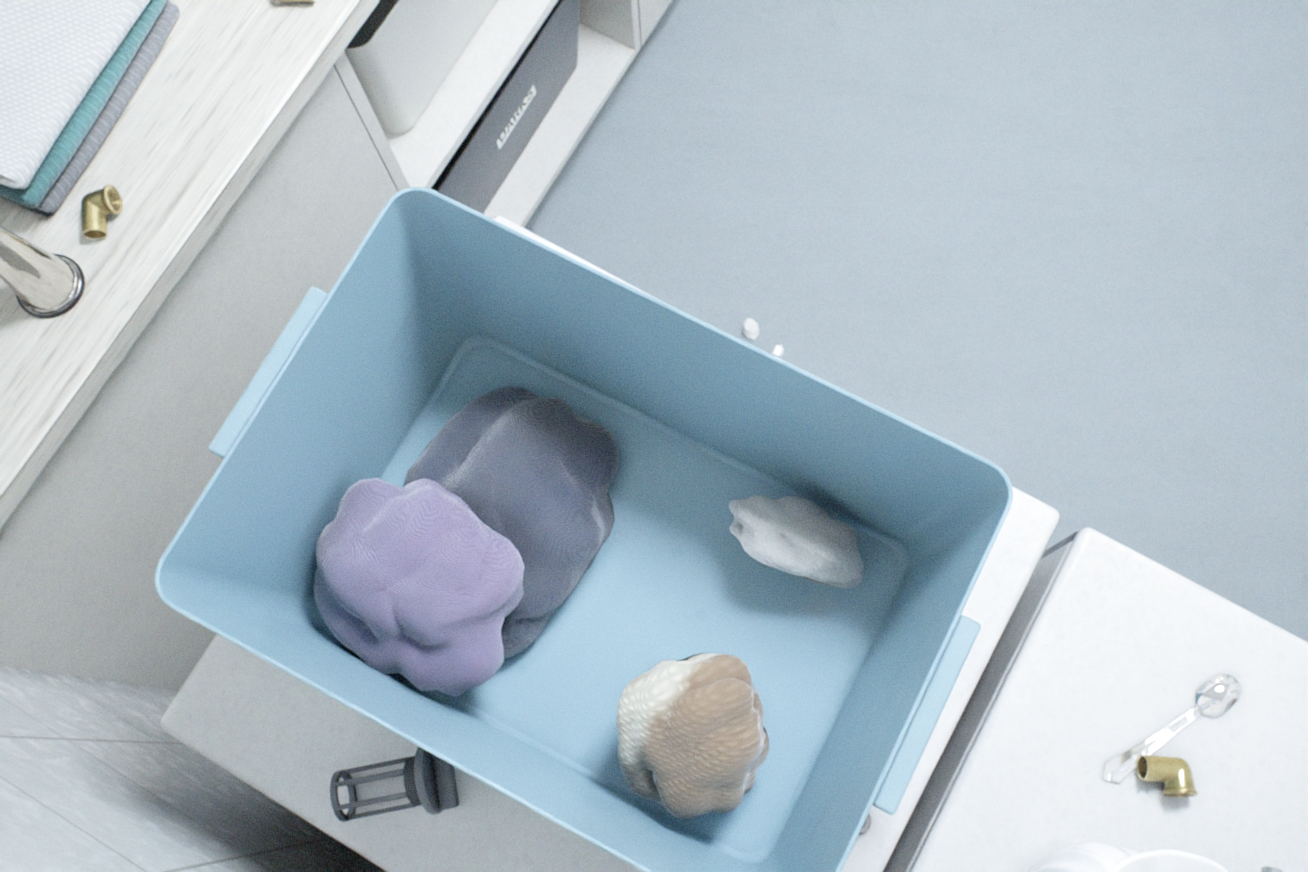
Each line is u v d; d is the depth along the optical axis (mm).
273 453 912
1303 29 2166
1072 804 1026
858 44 2175
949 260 2065
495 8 1646
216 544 895
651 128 2139
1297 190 2087
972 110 2137
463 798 1036
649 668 1059
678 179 2113
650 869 785
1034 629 1068
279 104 1154
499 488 1031
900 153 2118
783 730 1043
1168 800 1026
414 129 1602
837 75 2159
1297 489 1953
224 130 1148
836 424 917
